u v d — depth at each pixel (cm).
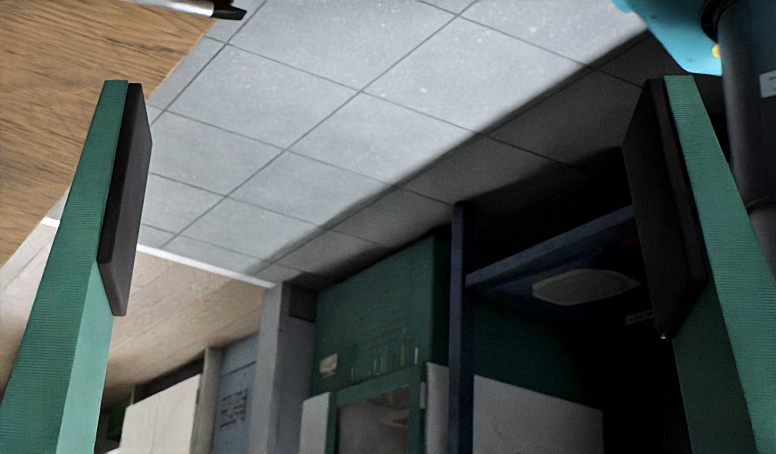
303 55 195.3
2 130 54.1
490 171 224.6
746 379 10.6
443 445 230.4
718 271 11.4
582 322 238.3
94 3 42.5
